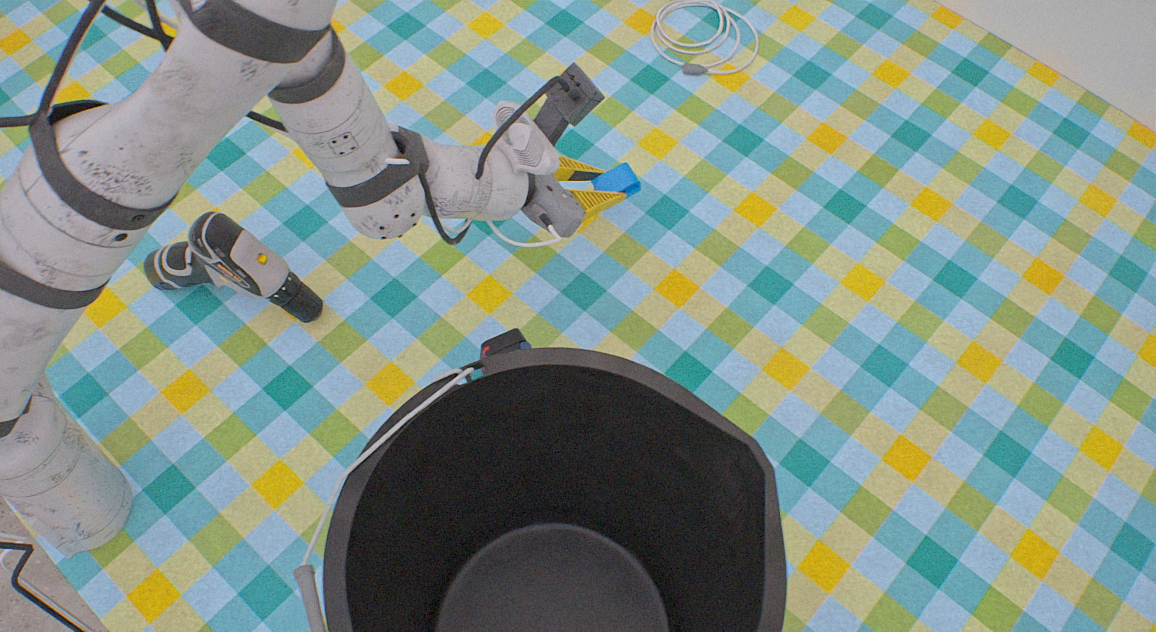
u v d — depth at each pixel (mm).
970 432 1072
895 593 979
